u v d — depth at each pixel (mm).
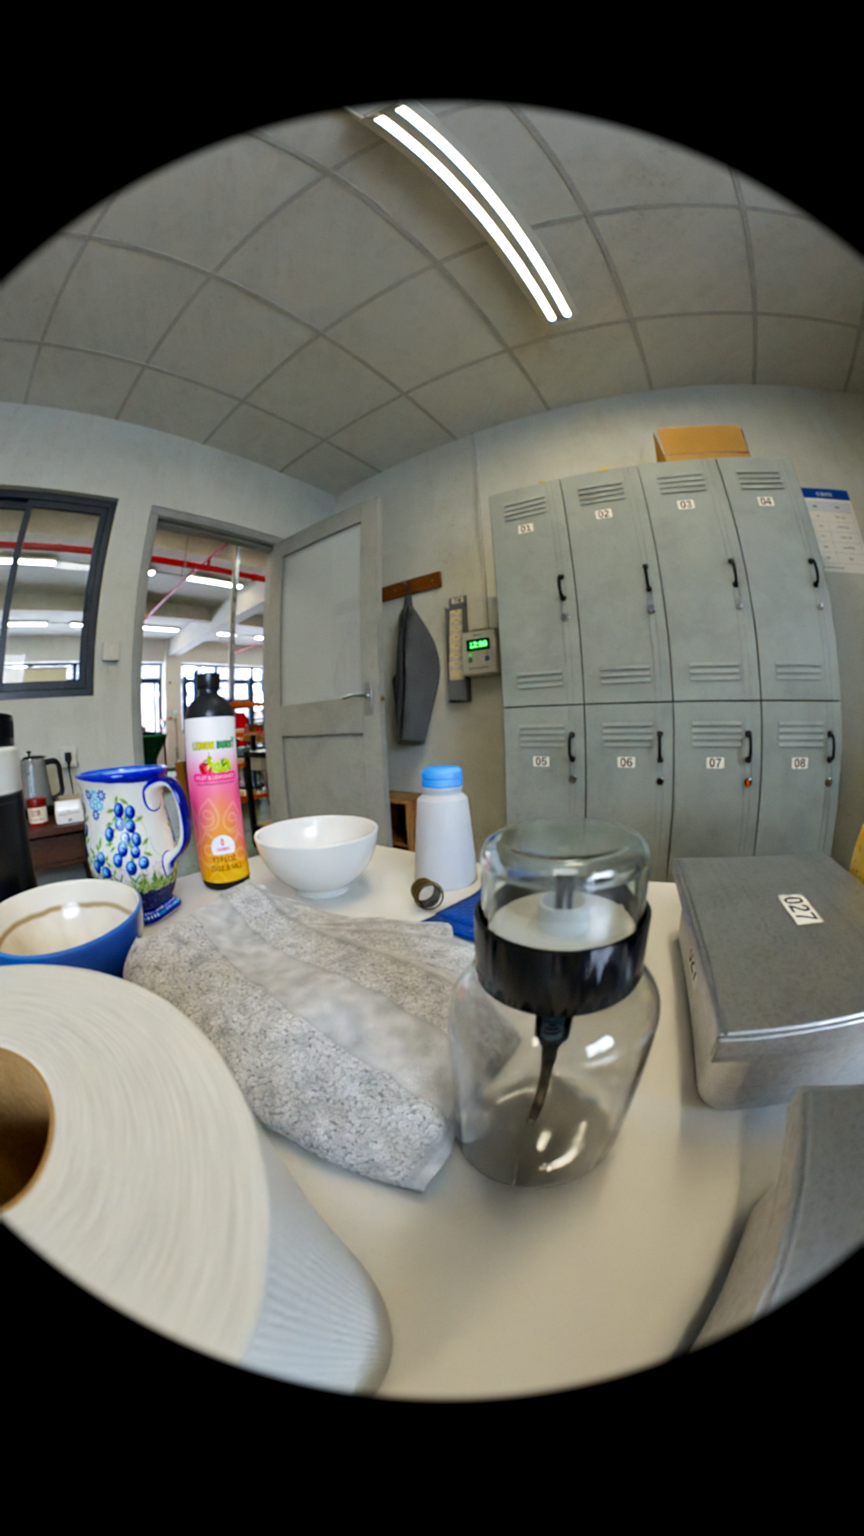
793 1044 67
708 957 122
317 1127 90
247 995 143
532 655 1388
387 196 330
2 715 153
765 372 859
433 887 332
